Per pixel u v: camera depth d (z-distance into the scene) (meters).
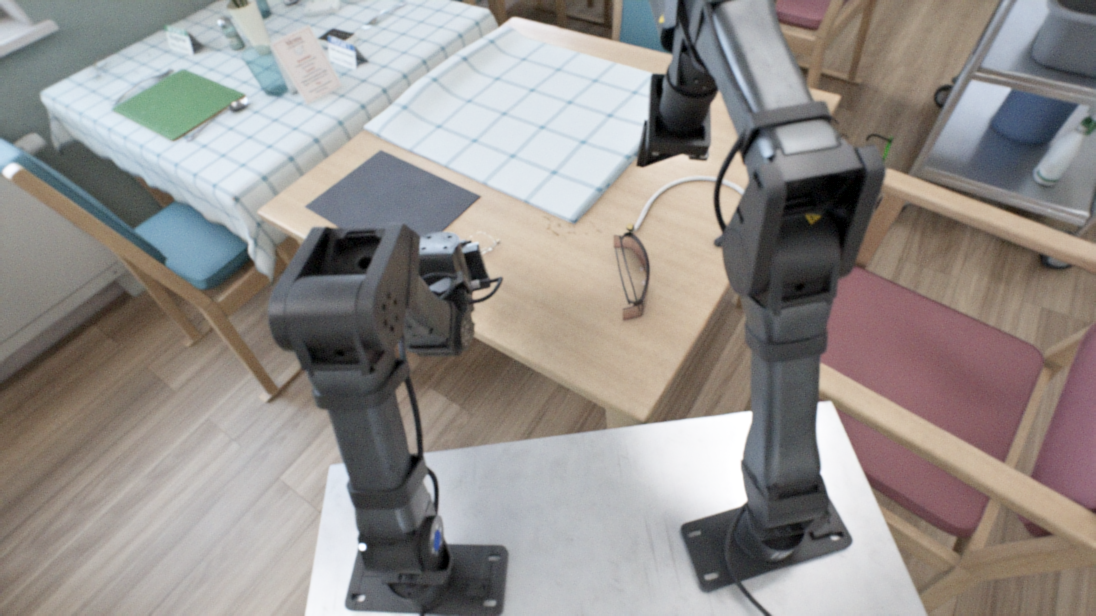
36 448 1.652
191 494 1.521
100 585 1.393
